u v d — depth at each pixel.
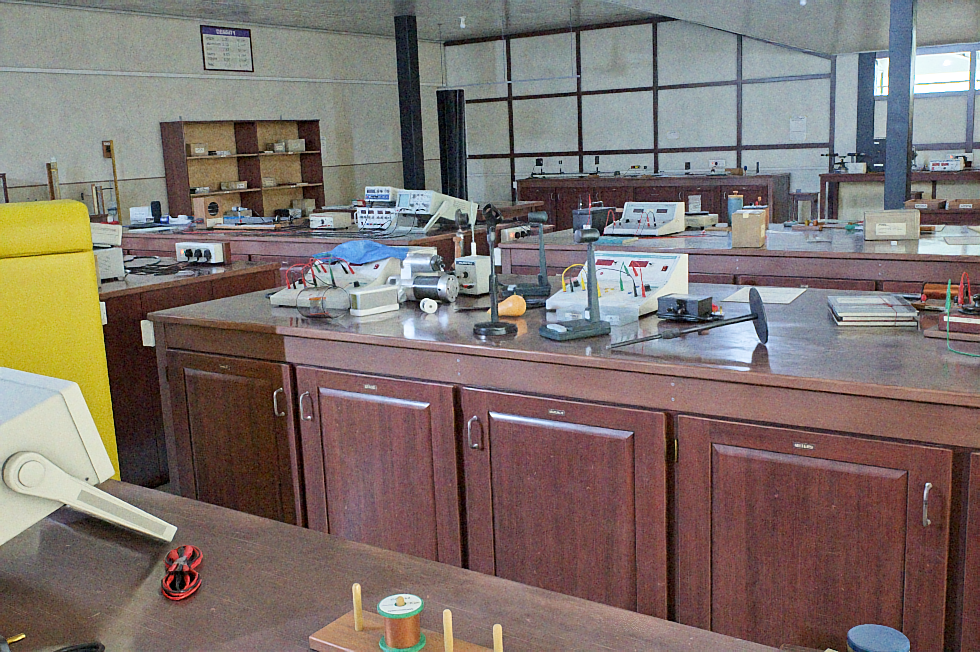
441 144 13.437
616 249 4.888
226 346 3.265
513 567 2.725
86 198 10.544
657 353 2.462
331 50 13.444
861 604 2.185
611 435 2.474
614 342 2.616
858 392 2.102
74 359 2.845
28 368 2.796
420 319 3.085
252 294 3.783
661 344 2.565
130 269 4.748
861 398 2.120
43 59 10.034
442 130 13.412
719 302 3.154
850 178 11.772
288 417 3.135
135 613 1.185
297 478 3.164
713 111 13.251
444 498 2.824
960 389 2.011
